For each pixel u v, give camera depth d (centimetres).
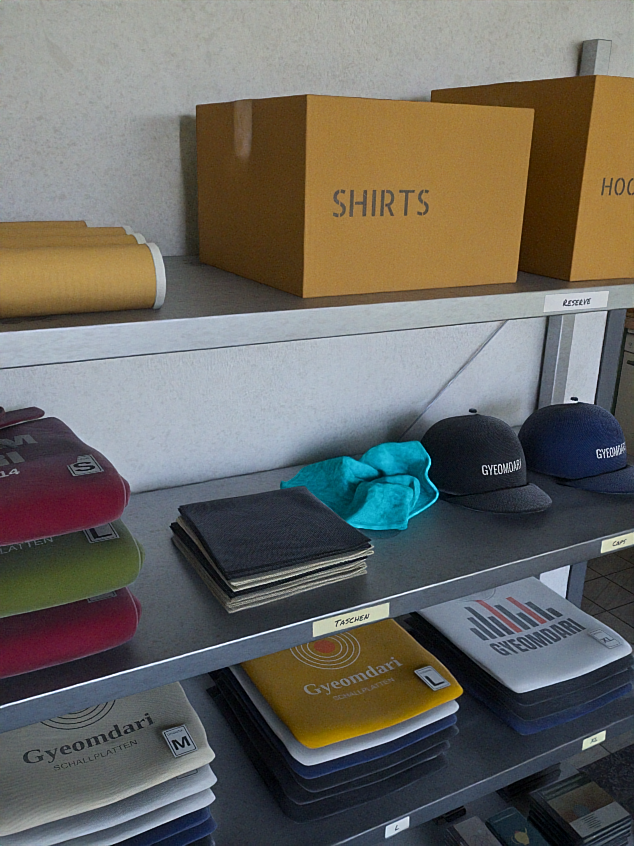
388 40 120.0
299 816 106.1
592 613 316.1
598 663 128.4
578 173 95.4
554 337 151.5
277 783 111.2
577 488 127.9
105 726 101.2
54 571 76.3
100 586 78.1
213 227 101.4
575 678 128.8
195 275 96.2
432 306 85.1
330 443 137.6
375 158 82.3
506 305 90.1
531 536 111.3
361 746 105.5
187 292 84.8
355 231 83.7
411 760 113.4
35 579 75.3
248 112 87.9
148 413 119.7
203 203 103.2
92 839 90.4
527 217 104.3
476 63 128.6
